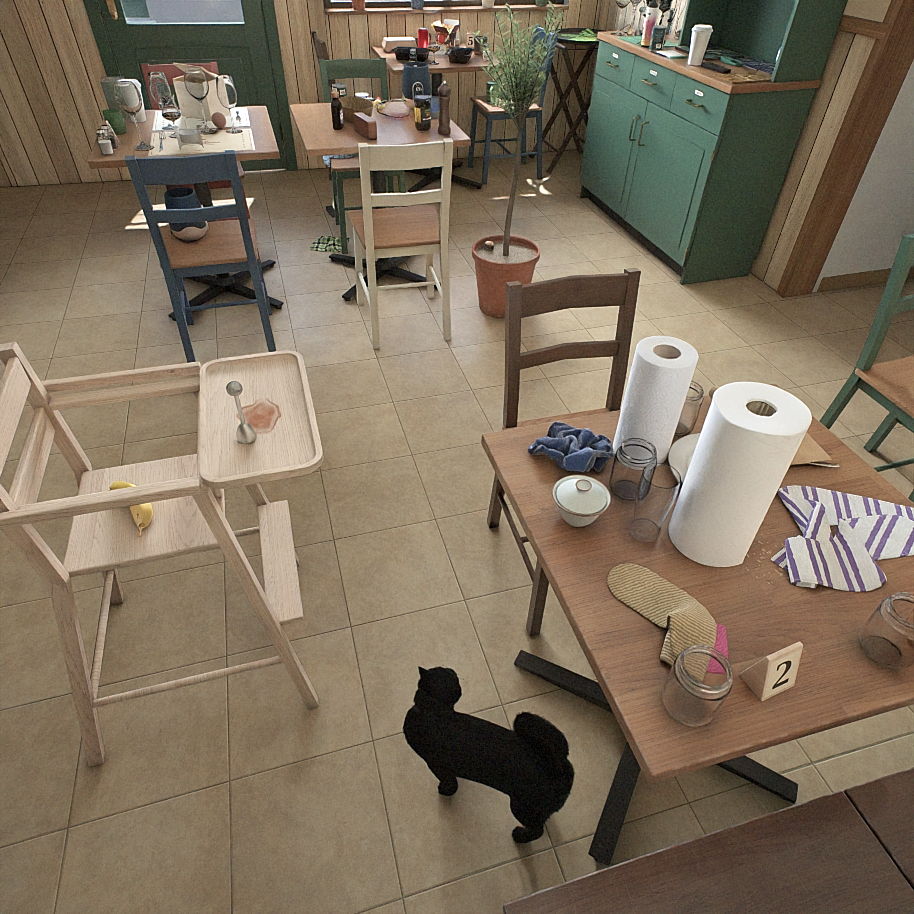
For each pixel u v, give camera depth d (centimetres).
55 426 138.4
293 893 135.4
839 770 156.5
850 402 267.8
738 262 344.9
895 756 159.5
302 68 426.4
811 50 282.3
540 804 128.2
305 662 174.3
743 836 104.7
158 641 178.4
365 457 236.5
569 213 415.2
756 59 318.9
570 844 143.0
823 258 325.1
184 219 235.7
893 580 105.8
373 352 289.2
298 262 354.8
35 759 154.8
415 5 420.1
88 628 181.1
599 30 446.5
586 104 444.9
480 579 196.1
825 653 95.5
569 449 123.4
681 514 106.3
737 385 97.2
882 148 294.7
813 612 100.8
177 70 324.4
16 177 422.0
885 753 159.9
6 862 139.2
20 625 181.6
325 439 243.6
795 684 91.6
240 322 306.0
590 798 150.2
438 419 254.1
